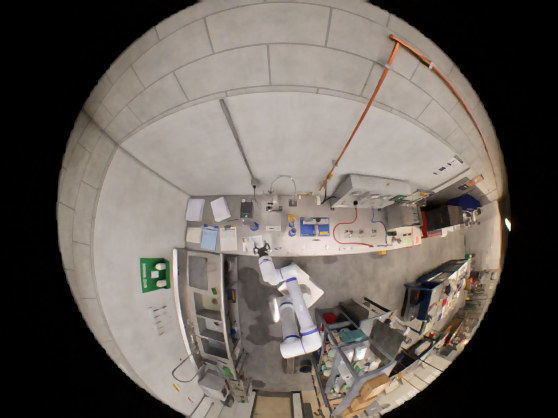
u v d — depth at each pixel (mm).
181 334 989
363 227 1609
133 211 745
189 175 1148
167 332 781
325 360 1214
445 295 1047
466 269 1183
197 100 436
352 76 332
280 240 1579
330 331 1324
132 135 460
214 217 1554
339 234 1580
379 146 730
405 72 197
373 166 975
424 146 577
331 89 422
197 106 469
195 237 1569
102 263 325
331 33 158
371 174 1105
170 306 1018
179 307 1130
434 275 1914
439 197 1396
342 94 437
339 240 1574
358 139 711
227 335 1261
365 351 840
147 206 926
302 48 246
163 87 285
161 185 1113
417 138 541
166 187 1198
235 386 891
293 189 1540
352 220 1633
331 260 2362
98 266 272
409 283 2140
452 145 407
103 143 283
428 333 1481
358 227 1610
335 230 1604
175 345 781
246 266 2341
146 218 913
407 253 2333
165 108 408
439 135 416
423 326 1053
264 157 961
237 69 328
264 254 981
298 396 1165
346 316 1667
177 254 1315
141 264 773
